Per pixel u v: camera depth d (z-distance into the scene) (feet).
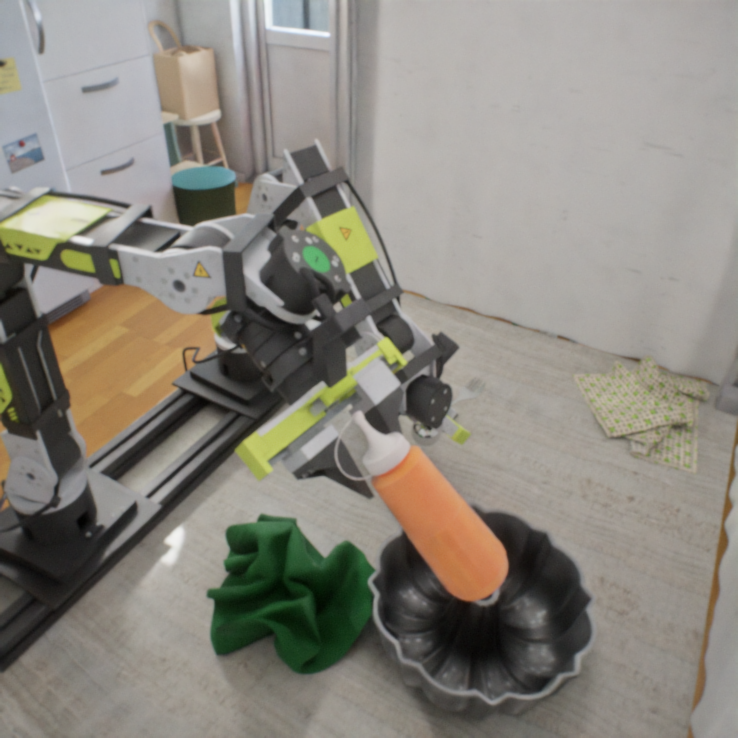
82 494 2.735
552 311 4.403
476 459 3.490
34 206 1.932
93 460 3.245
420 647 2.599
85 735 2.326
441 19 3.777
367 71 4.150
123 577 2.858
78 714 2.384
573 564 2.593
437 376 2.936
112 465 3.247
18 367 2.222
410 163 4.359
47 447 2.483
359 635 2.659
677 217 3.686
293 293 1.680
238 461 3.444
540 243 4.166
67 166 8.386
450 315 4.652
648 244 3.825
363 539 3.050
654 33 3.283
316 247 1.750
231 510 3.175
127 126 9.078
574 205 3.951
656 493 3.316
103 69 8.446
